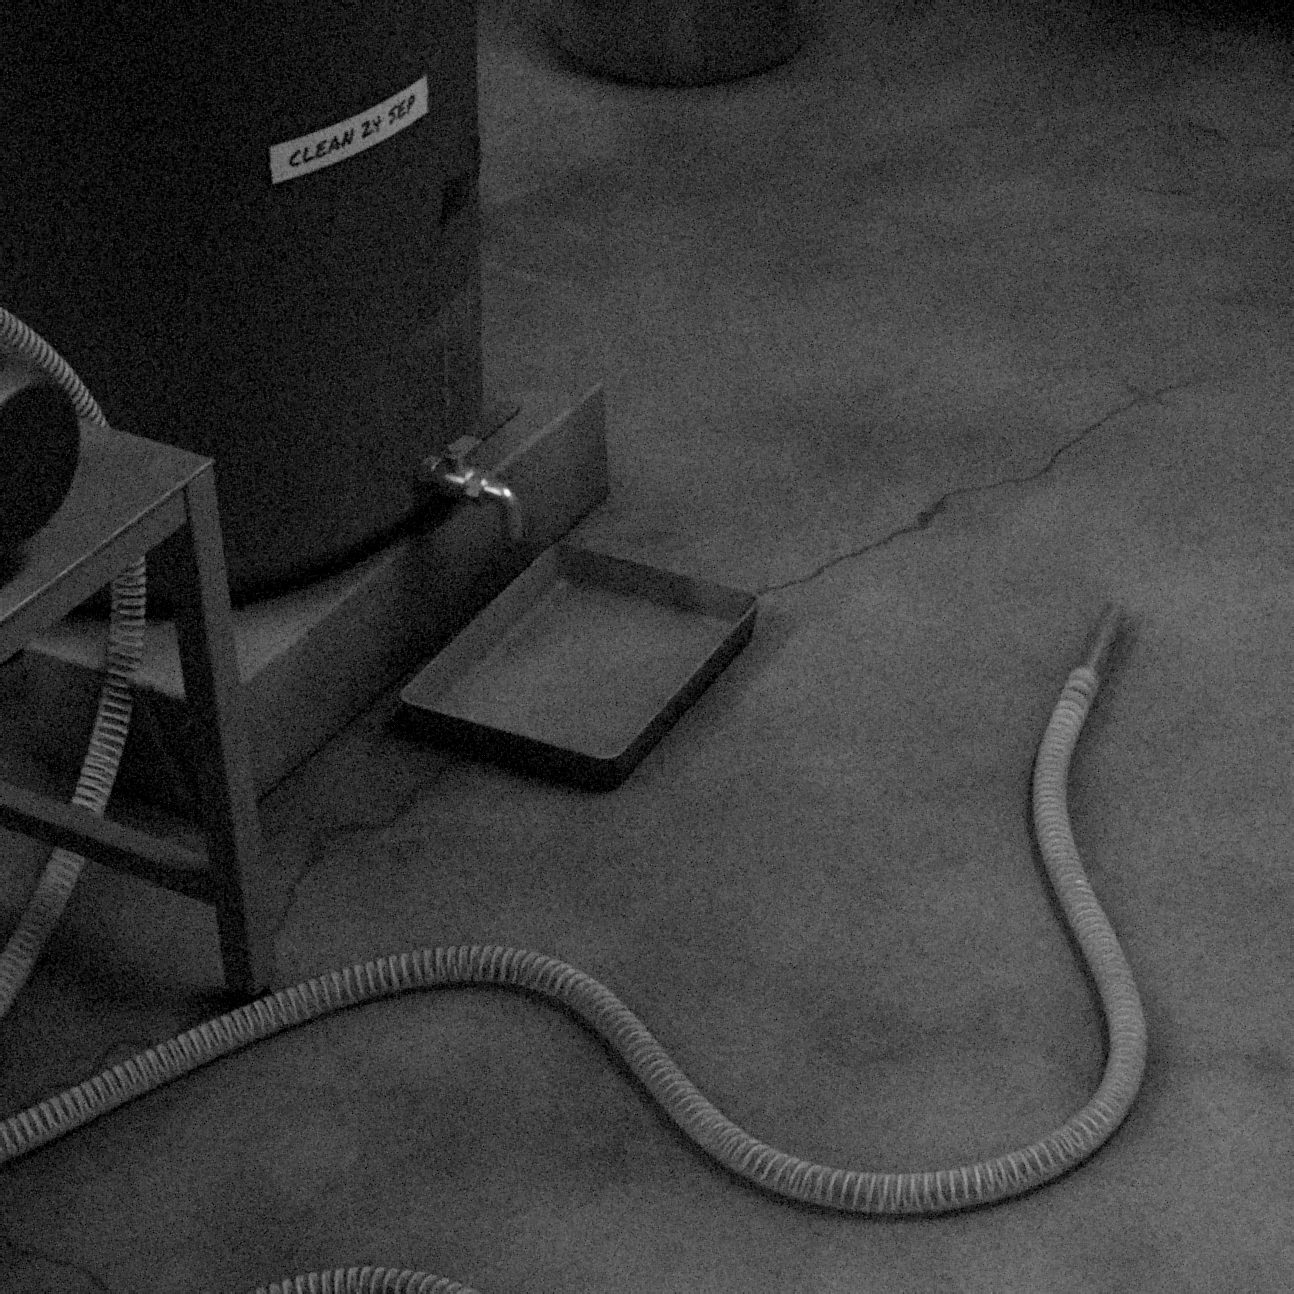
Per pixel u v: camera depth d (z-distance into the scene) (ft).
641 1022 8.232
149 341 8.475
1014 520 9.982
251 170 8.299
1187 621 9.523
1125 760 9.009
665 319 11.041
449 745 9.175
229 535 8.866
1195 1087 7.965
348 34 8.281
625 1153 7.861
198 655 7.722
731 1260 7.567
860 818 8.852
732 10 12.969
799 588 9.736
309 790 9.047
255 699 8.853
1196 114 12.092
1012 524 9.965
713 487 10.197
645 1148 7.872
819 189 11.740
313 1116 8.007
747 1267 7.547
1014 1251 7.554
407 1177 7.825
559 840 8.828
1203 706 9.192
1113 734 9.105
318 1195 7.789
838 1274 7.519
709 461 10.318
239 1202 7.781
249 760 7.951
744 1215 7.680
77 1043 8.253
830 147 11.997
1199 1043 8.089
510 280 11.298
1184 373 10.629
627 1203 7.727
